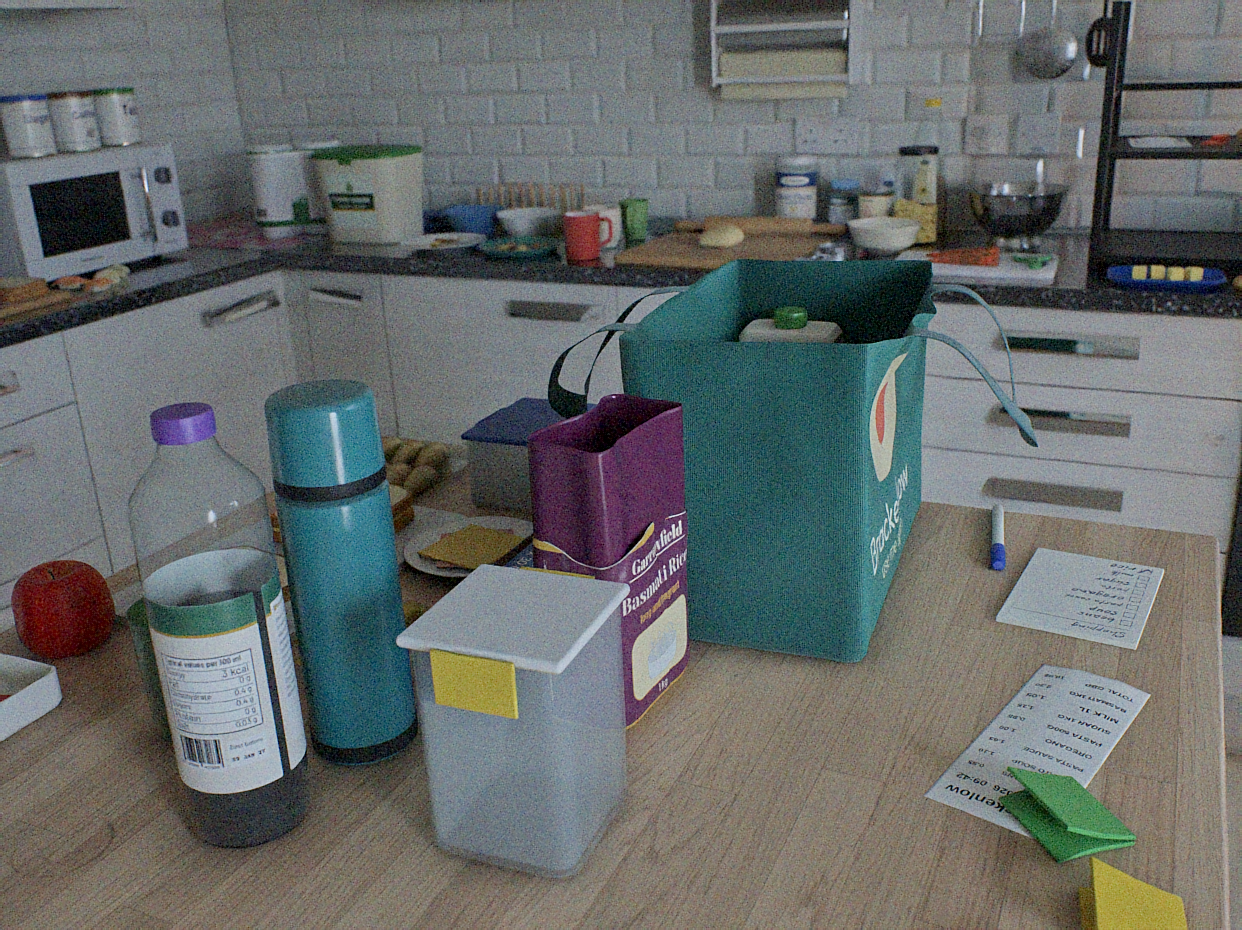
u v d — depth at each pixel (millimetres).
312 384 751
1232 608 2124
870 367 816
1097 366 2102
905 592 999
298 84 3300
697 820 724
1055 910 639
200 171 3300
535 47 2964
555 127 3016
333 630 752
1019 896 650
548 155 3052
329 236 2881
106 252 2592
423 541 1110
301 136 3354
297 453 713
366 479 731
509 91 3036
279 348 2836
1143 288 2038
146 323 2457
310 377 2887
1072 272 2186
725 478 874
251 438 2782
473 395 2699
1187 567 1021
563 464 760
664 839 708
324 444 711
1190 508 2116
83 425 2340
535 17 2937
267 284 2774
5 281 2332
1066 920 631
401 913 658
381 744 787
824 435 836
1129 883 633
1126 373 2085
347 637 754
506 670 625
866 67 2645
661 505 818
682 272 2358
